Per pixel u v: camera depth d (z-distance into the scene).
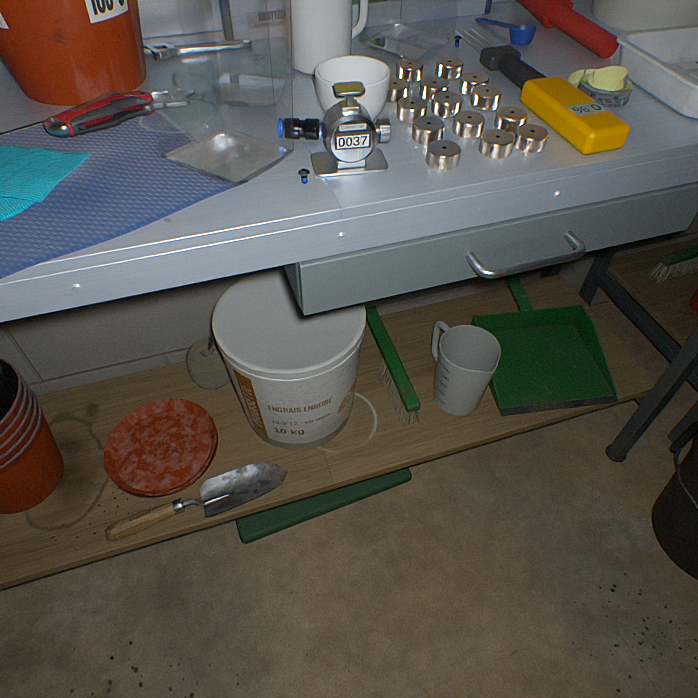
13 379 0.862
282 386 0.823
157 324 1.122
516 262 0.590
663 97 0.602
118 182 0.487
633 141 0.551
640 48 0.613
